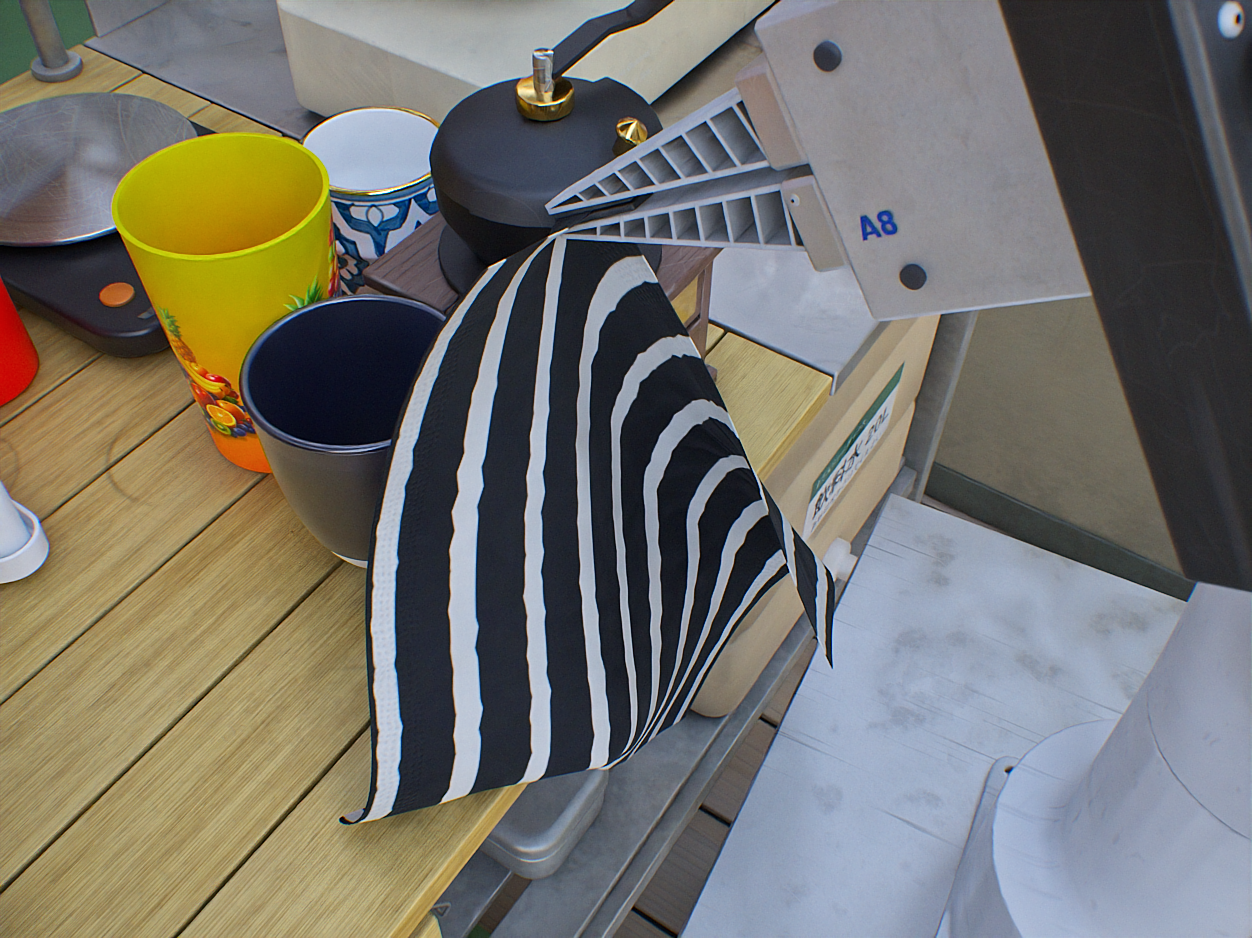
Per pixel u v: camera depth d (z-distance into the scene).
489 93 0.468
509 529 0.404
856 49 0.246
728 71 0.762
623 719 0.453
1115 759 0.381
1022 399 1.324
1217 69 0.149
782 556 0.537
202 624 0.479
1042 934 0.412
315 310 0.466
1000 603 0.595
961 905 0.469
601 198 0.337
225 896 0.407
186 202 0.495
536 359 0.386
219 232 0.512
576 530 0.428
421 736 0.396
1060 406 1.302
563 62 0.439
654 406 0.449
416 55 0.634
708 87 0.749
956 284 0.266
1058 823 0.432
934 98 0.242
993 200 0.249
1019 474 1.396
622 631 0.459
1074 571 0.609
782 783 0.529
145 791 0.432
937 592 0.599
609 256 0.376
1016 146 0.238
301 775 0.437
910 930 0.487
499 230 0.439
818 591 0.447
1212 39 0.148
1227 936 0.368
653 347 0.412
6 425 0.550
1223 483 0.184
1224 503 0.186
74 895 0.407
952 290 0.268
